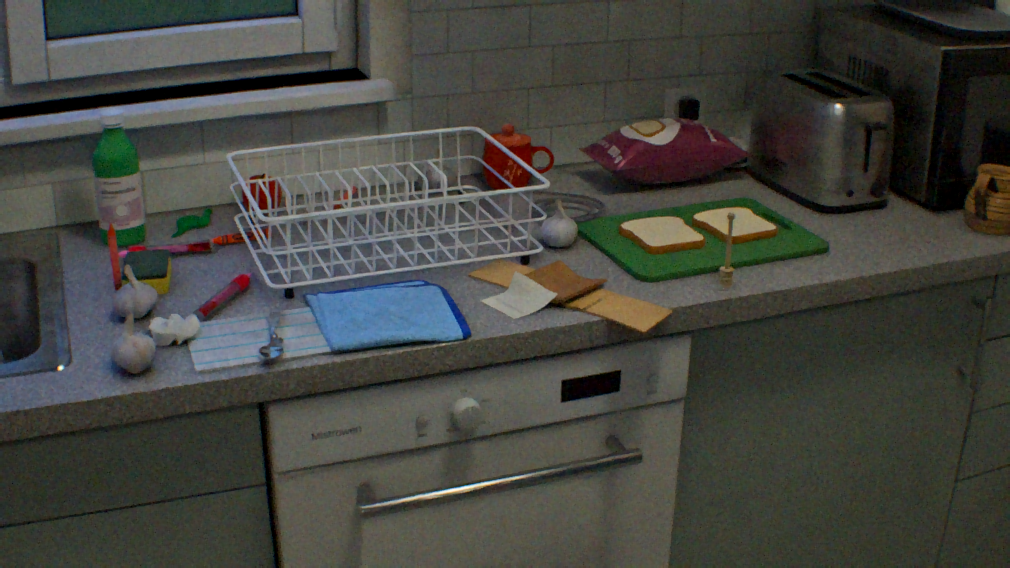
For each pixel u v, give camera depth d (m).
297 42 2.021
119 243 1.830
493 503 1.691
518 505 1.709
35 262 1.769
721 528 1.925
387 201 1.825
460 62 2.075
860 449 1.982
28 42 1.843
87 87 1.931
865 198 2.026
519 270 1.767
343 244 1.657
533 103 2.157
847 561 2.083
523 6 2.078
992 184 1.922
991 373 2.044
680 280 1.752
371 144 2.071
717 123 2.319
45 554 1.489
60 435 1.438
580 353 1.647
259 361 1.489
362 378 1.525
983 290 1.956
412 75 2.051
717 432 1.840
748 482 1.908
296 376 1.489
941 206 2.076
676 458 1.788
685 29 2.215
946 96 1.949
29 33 1.838
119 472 1.488
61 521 1.481
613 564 1.824
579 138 2.219
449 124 2.111
